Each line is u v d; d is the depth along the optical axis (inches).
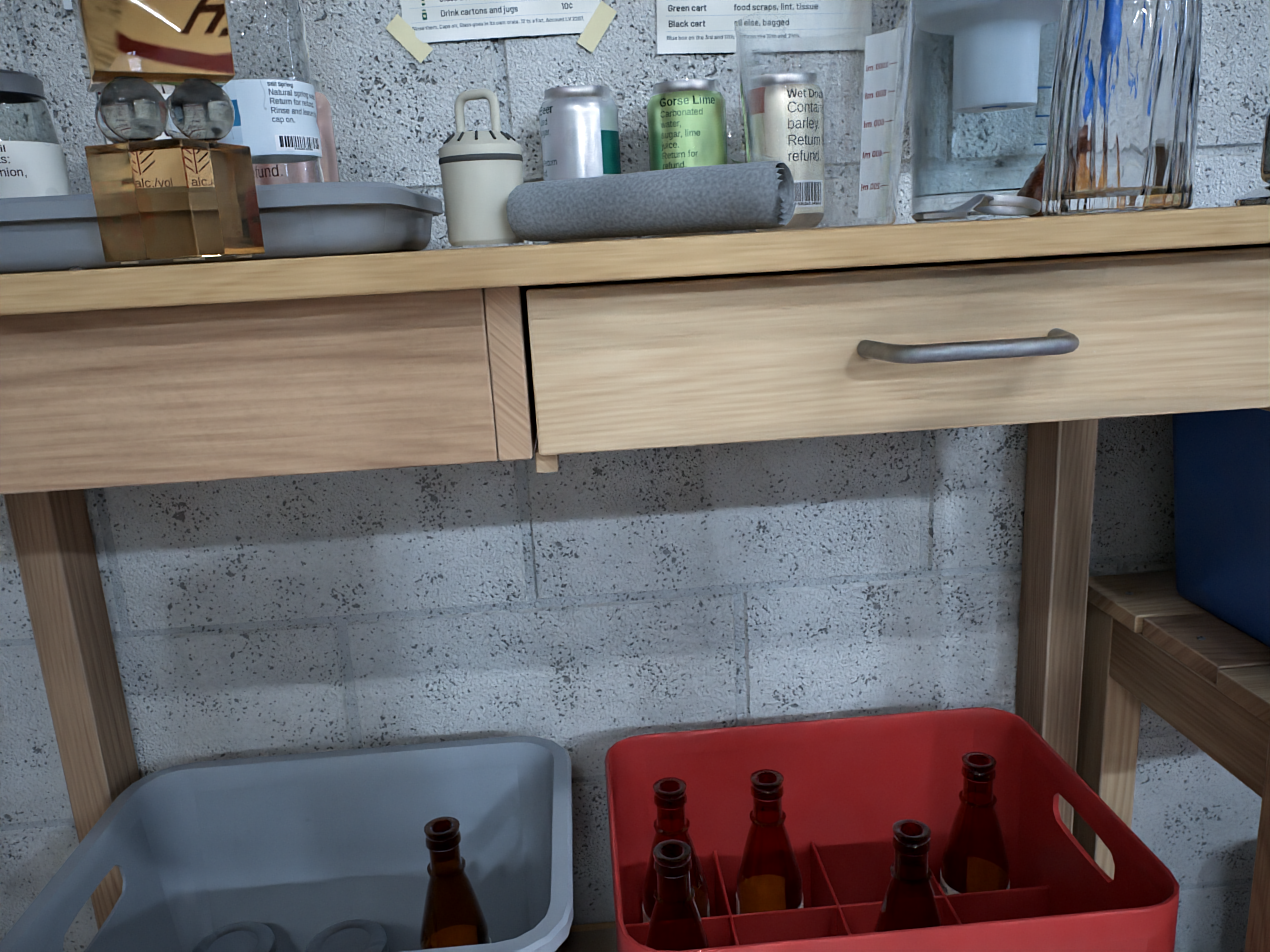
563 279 17.84
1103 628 38.04
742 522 38.26
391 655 38.65
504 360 19.30
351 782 35.76
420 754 35.77
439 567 37.91
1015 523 39.04
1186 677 32.91
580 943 40.76
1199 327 20.02
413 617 38.48
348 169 34.14
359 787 35.81
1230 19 34.95
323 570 37.63
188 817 35.51
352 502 37.06
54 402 18.90
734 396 19.70
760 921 34.47
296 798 35.72
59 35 32.52
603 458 37.26
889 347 18.57
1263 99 35.71
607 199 22.59
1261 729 29.36
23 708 38.10
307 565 37.53
